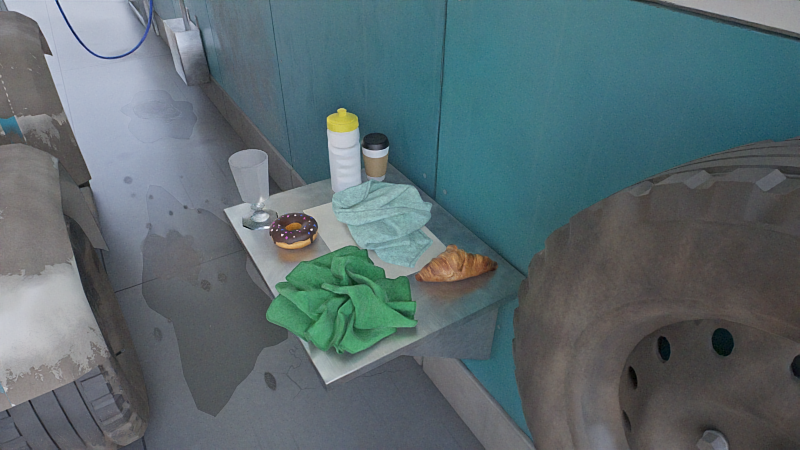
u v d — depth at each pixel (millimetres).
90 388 1012
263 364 1539
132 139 2715
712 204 371
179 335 1627
